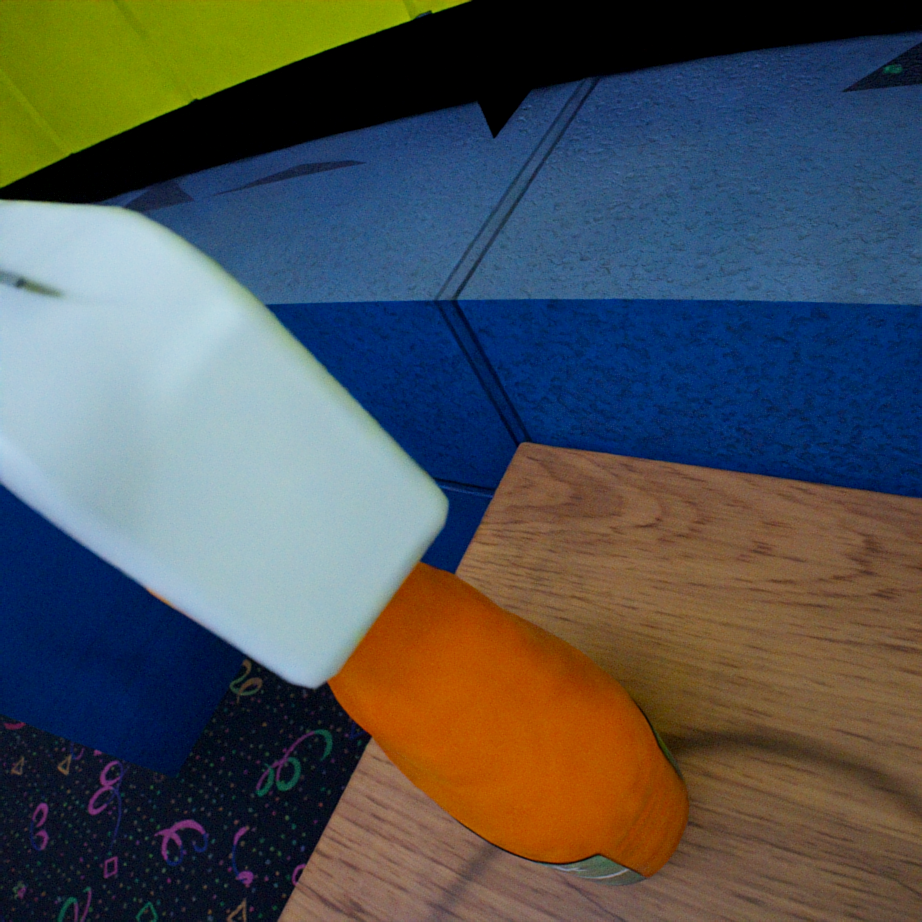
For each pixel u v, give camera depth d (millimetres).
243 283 359
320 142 458
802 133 235
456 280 268
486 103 329
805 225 204
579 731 129
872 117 224
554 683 129
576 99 329
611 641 244
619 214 250
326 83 573
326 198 384
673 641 234
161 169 636
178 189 549
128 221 50
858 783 183
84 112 466
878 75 238
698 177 244
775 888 176
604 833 136
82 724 1185
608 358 248
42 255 51
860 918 163
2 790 1569
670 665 229
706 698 217
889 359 188
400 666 109
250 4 326
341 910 223
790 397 221
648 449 287
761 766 198
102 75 422
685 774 206
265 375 52
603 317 231
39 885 1342
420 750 119
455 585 125
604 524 276
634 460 289
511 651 124
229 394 50
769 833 186
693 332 217
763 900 176
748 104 262
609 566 263
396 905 217
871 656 203
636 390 257
